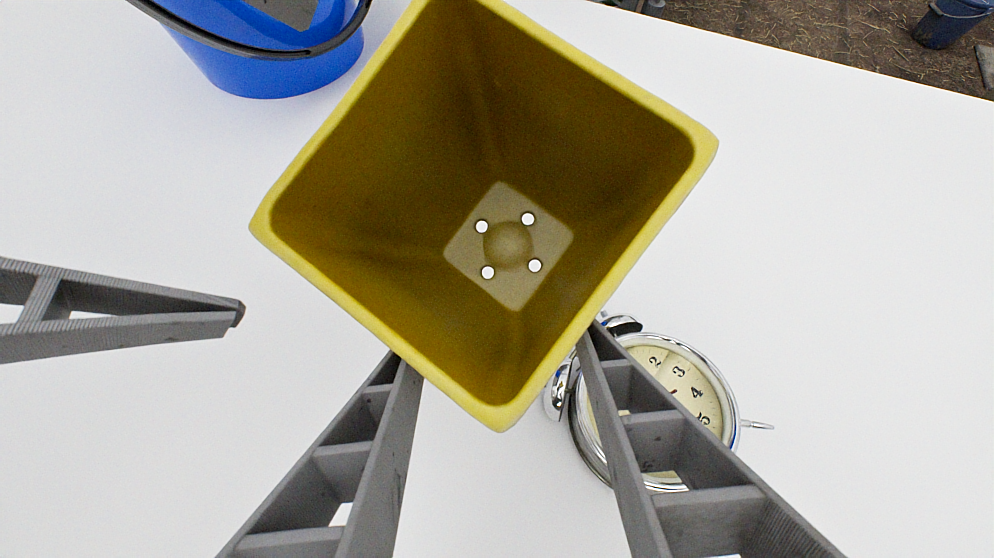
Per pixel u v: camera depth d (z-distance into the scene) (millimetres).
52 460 289
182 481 285
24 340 52
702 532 62
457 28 109
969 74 1725
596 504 286
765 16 1882
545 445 303
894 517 288
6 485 281
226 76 439
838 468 302
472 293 168
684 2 1918
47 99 455
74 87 466
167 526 273
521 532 277
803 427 315
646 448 76
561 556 271
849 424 317
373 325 91
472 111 144
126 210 390
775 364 338
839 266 385
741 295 367
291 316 345
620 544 276
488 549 272
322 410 310
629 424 71
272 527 65
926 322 360
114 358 324
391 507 74
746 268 380
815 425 316
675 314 356
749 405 321
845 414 321
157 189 402
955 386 334
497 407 86
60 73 476
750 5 1924
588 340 94
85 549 266
